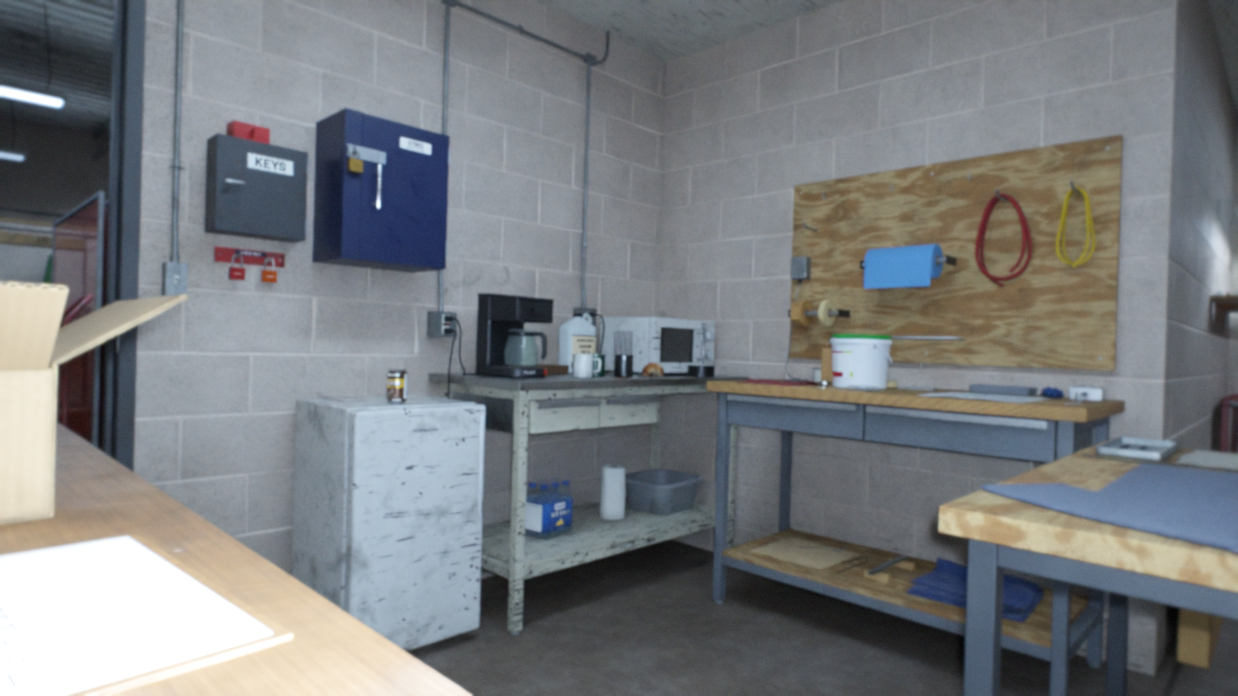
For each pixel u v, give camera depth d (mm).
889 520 2914
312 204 2482
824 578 2504
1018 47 2607
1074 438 1981
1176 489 1163
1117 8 2392
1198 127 2844
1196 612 2379
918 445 2274
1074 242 2444
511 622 2457
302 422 2358
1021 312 2556
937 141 2805
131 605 342
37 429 499
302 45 2444
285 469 2440
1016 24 2612
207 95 2237
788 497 3173
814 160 3185
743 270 3446
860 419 2413
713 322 3475
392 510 2171
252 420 2357
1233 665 2390
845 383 2630
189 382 2220
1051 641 2008
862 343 2583
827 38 3151
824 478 3124
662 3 3177
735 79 3499
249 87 2325
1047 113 2535
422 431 2238
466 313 2950
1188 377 2820
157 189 2145
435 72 2818
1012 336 2576
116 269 2121
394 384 2279
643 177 3718
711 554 3493
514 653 2320
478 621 2412
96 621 322
